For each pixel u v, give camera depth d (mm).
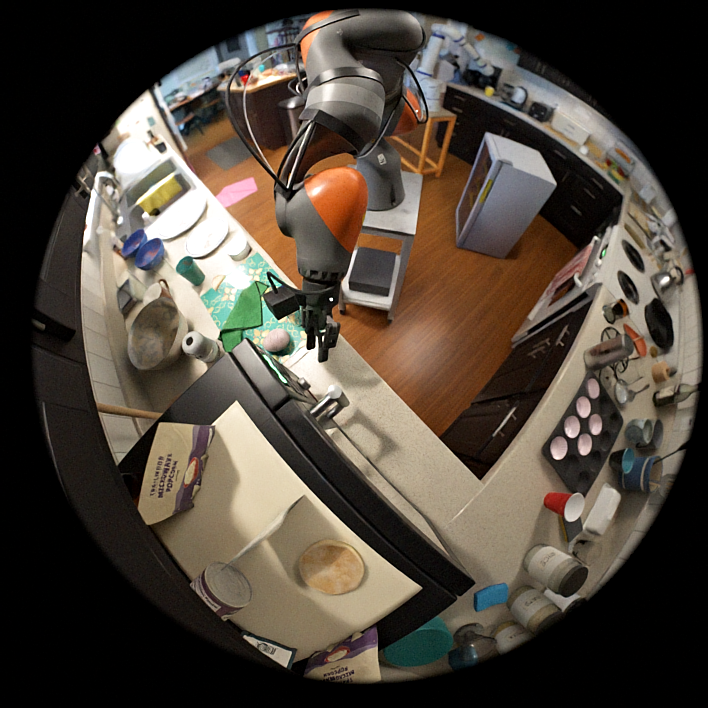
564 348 775
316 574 230
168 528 244
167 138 1483
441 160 1994
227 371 328
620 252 837
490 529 499
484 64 1106
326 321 456
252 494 274
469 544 488
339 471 290
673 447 399
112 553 65
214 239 780
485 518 510
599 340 672
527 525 494
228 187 2185
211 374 326
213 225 800
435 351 1611
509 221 1479
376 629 199
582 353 655
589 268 971
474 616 401
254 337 659
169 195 1048
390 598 228
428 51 1075
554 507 458
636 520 365
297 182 371
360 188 340
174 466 215
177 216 834
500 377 1276
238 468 285
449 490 538
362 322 1672
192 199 848
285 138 2386
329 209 339
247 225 1983
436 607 220
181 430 227
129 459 274
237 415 308
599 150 1257
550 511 502
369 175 769
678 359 560
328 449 299
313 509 271
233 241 733
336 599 227
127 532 91
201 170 2392
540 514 502
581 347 662
